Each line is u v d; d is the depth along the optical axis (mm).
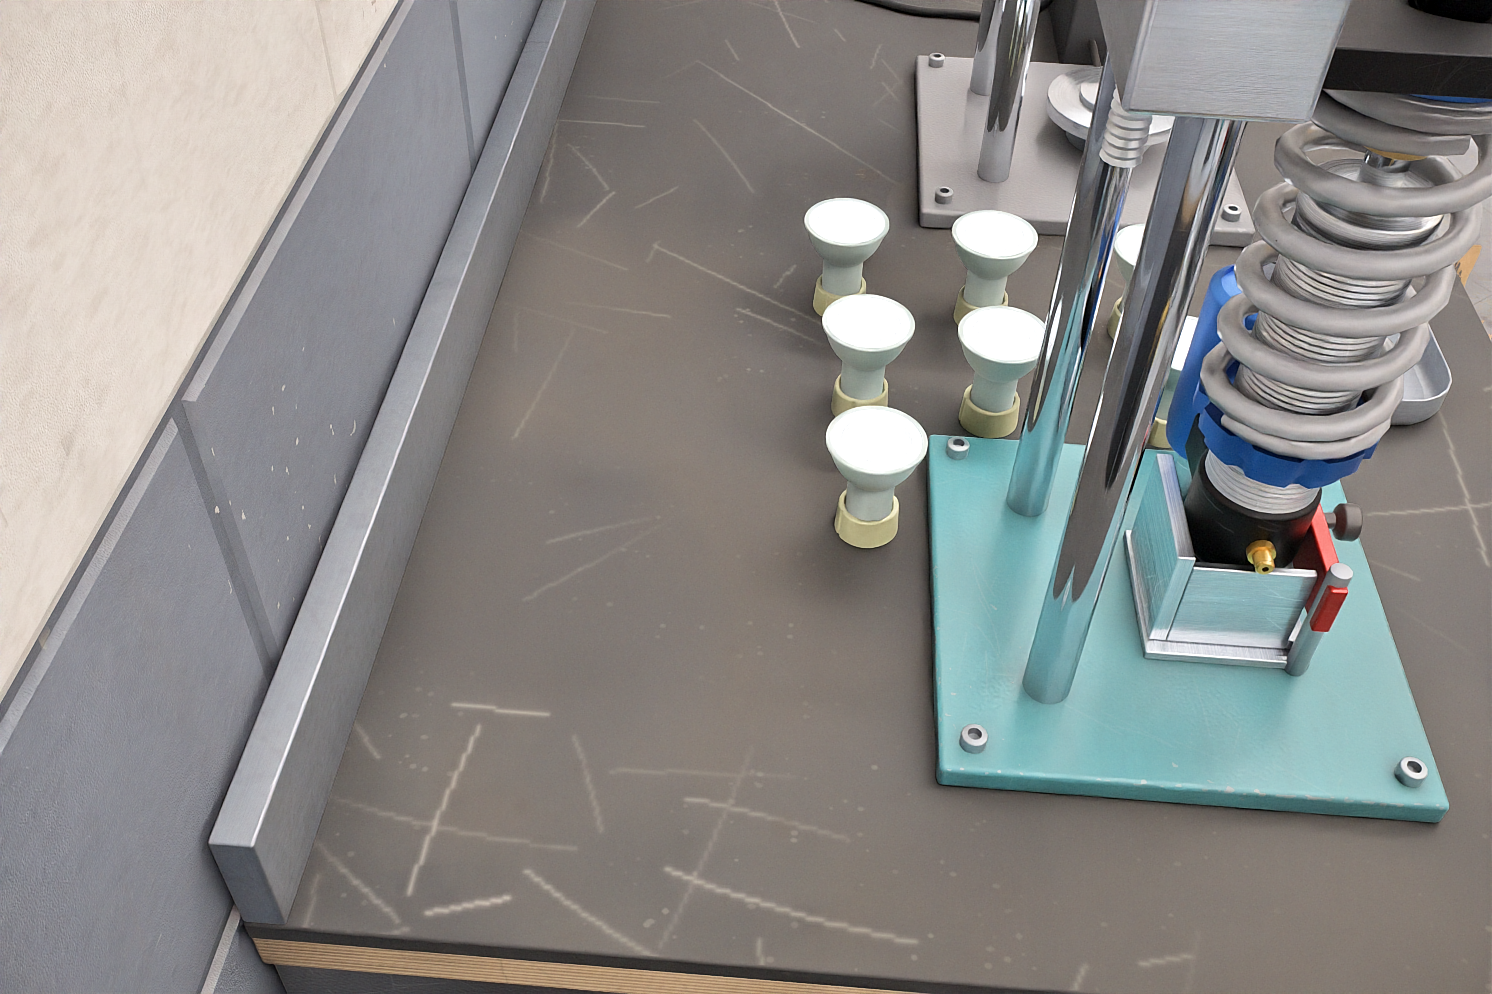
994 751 607
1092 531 547
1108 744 611
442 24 774
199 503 501
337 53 610
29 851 401
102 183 416
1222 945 559
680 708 637
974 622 660
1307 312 514
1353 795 596
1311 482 571
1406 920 569
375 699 636
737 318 848
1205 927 565
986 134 920
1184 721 621
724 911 565
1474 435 787
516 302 854
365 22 642
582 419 778
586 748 620
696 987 566
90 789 435
